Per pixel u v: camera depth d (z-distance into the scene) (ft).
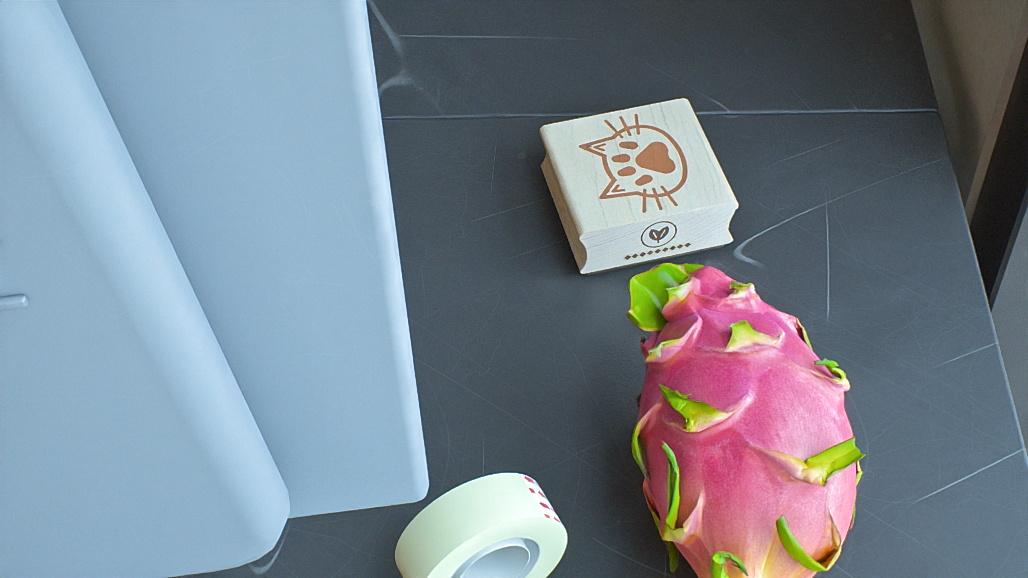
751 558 1.552
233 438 0.987
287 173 0.865
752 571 1.554
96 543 1.062
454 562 1.568
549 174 2.094
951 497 1.769
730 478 1.554
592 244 1.952
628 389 1.885
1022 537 1.732
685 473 1.581
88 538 1.055
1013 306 2.234
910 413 1.849
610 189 1.979
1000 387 1.870
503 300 1.986
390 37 2.338
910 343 1.919
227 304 0.961
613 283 1.999
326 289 0.962
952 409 1.851
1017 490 1.773
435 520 1.574
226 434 0.979
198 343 0.908
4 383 0.885
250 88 0.804
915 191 2.092
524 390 1.889
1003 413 1.845
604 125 2.058
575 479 1.801
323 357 1.026
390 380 1.061
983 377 1.881
